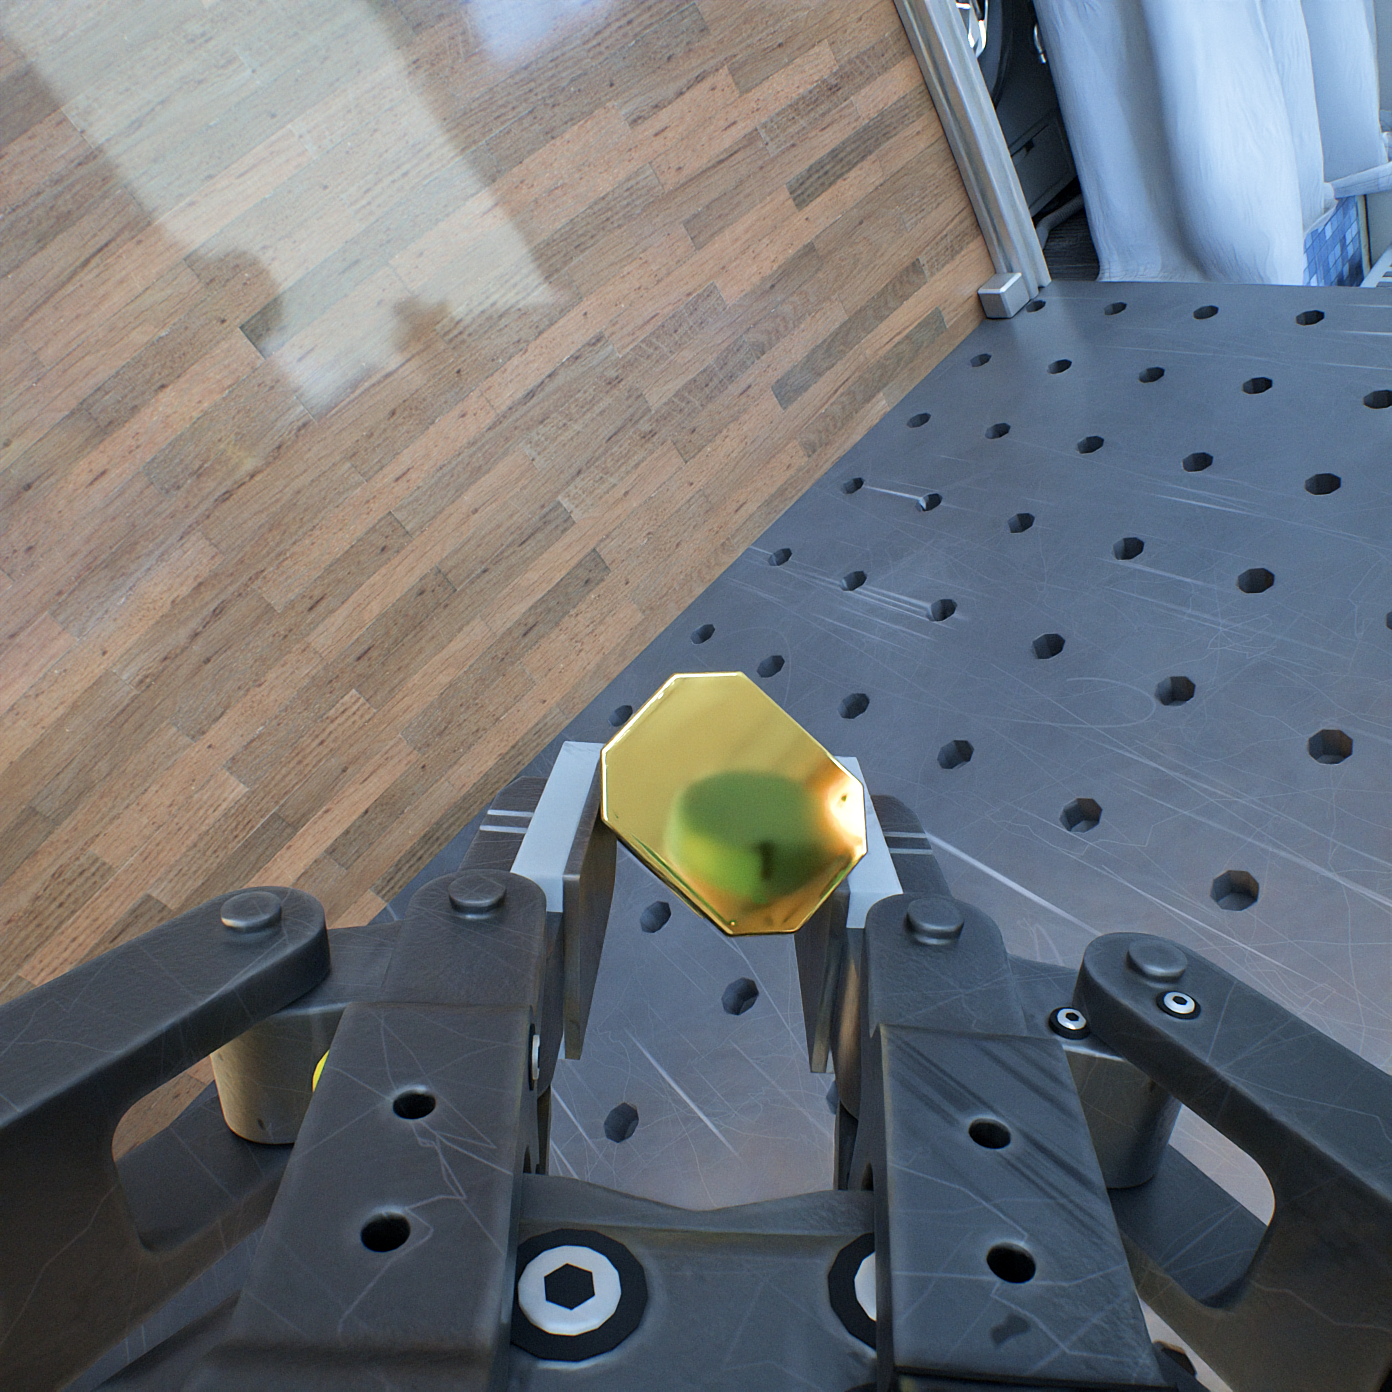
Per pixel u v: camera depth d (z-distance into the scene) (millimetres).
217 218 286
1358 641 254
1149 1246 69
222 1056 72
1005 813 280
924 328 473
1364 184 1013
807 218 414
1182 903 232
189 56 265
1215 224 952
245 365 307
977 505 388
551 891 88
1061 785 276
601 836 107
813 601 399
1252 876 227
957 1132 50
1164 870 241
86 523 293
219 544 320
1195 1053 64
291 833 368
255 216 293
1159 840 248
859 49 400
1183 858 240
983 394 444
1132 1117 72
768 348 424
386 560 357
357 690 367
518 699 409
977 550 368
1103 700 289
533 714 416
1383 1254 51
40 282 263
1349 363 332
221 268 292
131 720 320
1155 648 292
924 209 449
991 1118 51
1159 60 871
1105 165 1066
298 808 367
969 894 267
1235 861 232
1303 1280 56
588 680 426
